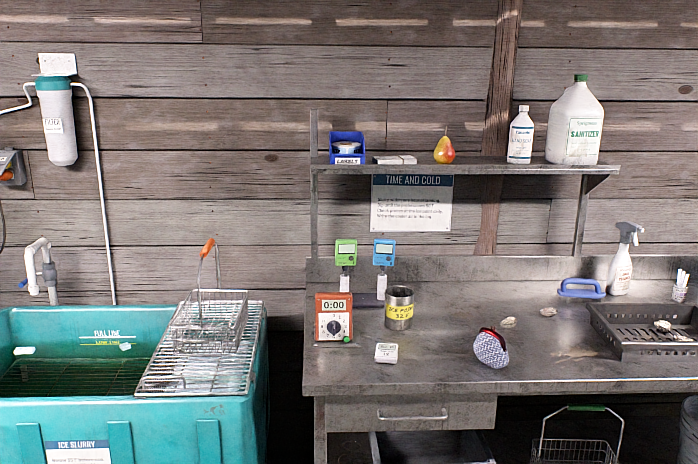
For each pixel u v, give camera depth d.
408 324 1.904
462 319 1.978
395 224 2.305
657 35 2.137
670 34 2.138
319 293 1.788
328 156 2.101
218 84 2.115
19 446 1.651
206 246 1.838
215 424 1.652
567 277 2.299
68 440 1.653
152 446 1.672
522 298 2.140
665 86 2.195
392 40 2.098
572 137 1.946
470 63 2.135
